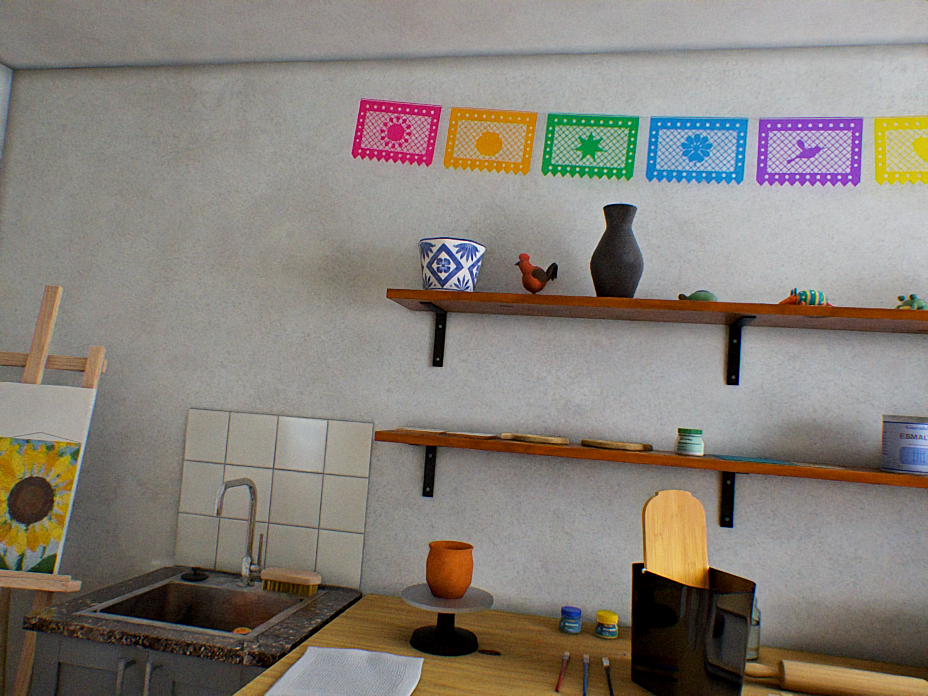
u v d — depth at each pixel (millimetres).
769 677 1410
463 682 1323
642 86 1868
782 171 1754
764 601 1700
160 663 1461
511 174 1918
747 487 1730
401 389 1927
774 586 1698
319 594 1823
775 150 1760
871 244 1722
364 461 1924
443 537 1868
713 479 1747
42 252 2196
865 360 1702
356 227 1995
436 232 1946
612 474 1796
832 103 1769
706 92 1833
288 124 2066
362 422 1934
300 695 1203
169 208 2120
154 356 2087
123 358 2107
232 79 2116
